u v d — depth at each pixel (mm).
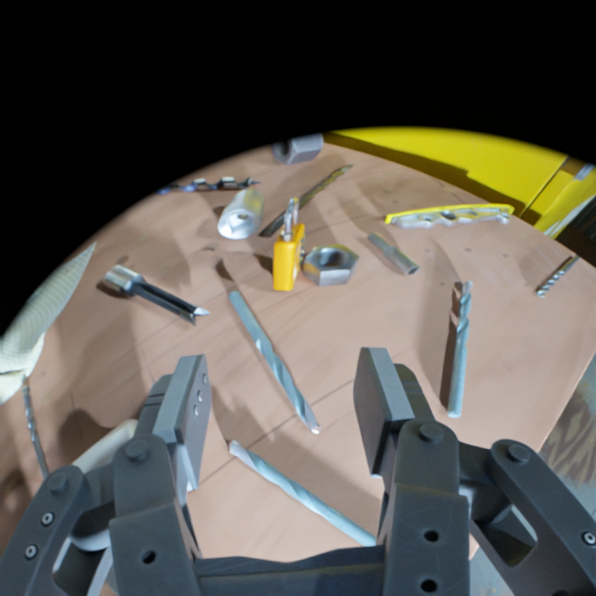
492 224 240
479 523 96
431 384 218
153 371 182
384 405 86
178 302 173
